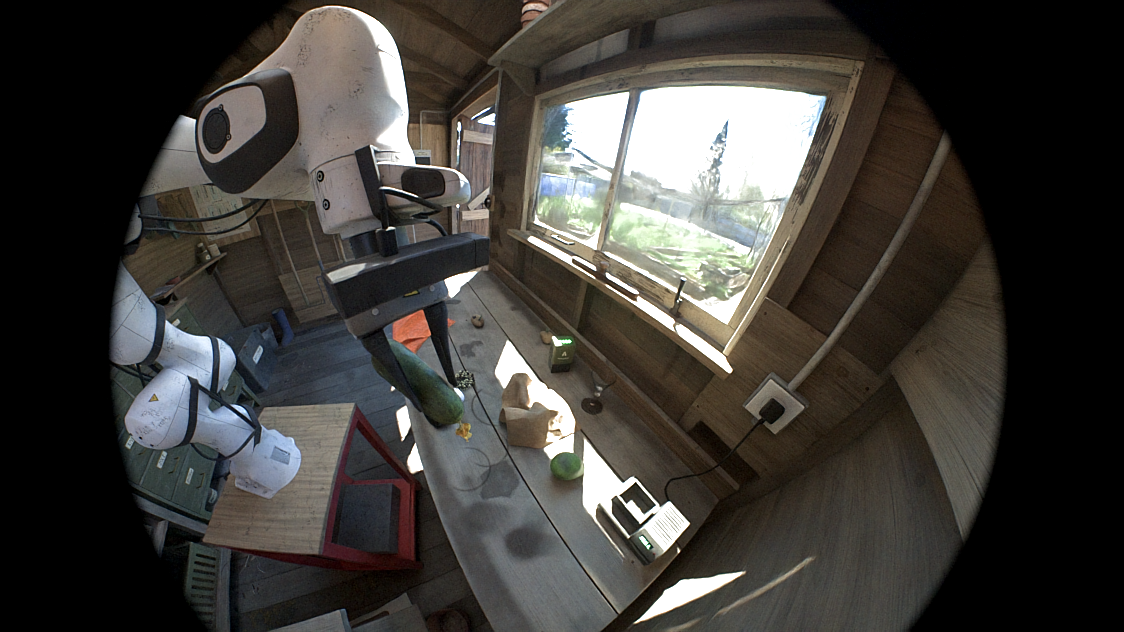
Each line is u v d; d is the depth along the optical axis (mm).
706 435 583
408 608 412
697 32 237
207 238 810
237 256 1083
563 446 574
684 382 610
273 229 1207
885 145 126
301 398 1281
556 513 444
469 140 1639
